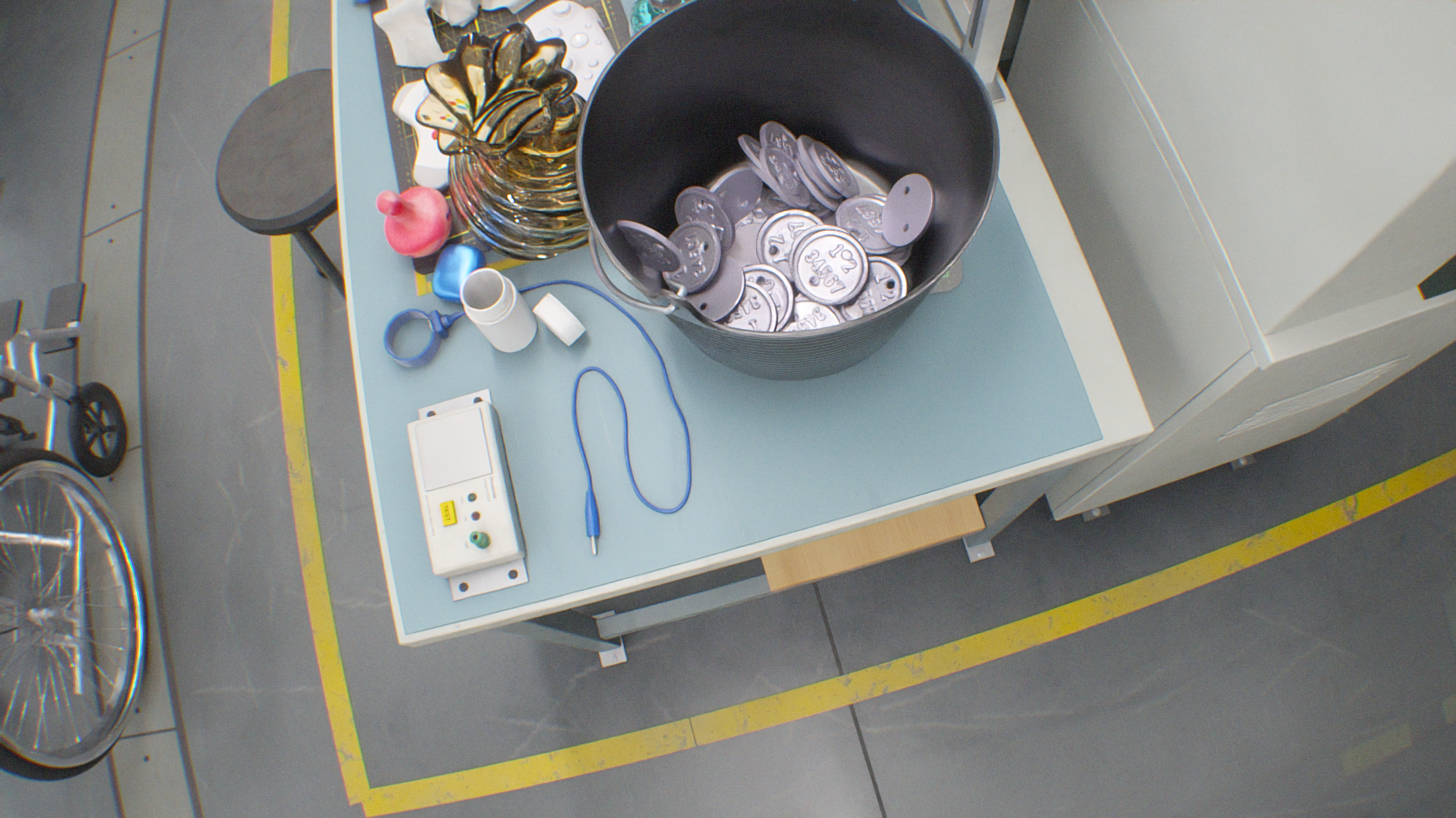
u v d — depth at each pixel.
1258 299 0.782
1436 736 1.484
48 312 1.665
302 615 1.625
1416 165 0.525
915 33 0.787
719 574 1.636
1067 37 0.999
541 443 0.904
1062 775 1.512
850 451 0.894
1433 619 1.554
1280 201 0.704
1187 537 1.628
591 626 1.395
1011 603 1.605
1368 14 0.519
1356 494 1.636
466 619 0.855
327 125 1.369
